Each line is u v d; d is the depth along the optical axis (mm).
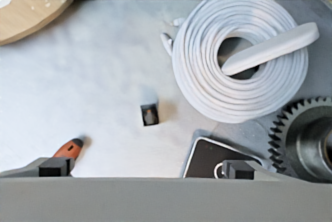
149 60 350
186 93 311
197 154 319
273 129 342
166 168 334
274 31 308
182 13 362
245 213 50
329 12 358
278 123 341
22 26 301
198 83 293
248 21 311
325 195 62
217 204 53
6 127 327
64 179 64
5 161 322
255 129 349
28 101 332
